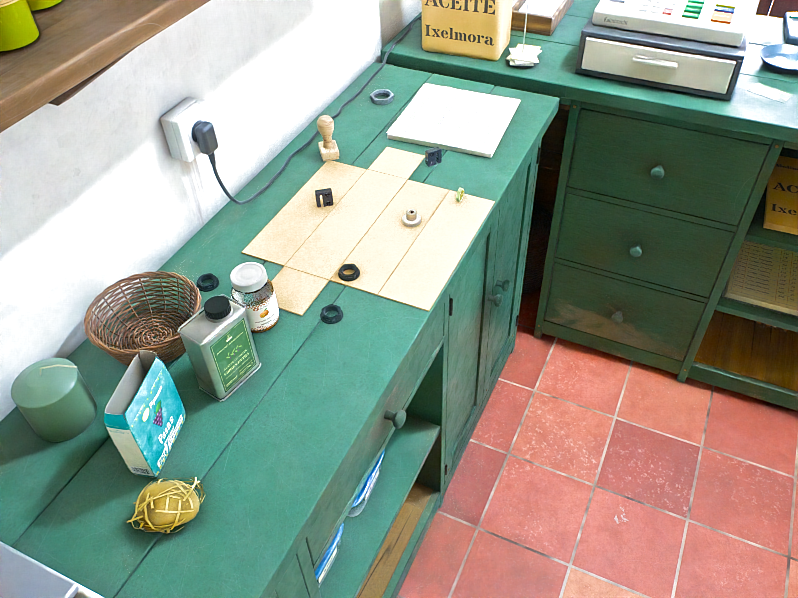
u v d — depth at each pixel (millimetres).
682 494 1901
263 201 1399
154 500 892
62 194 1040
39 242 1026
